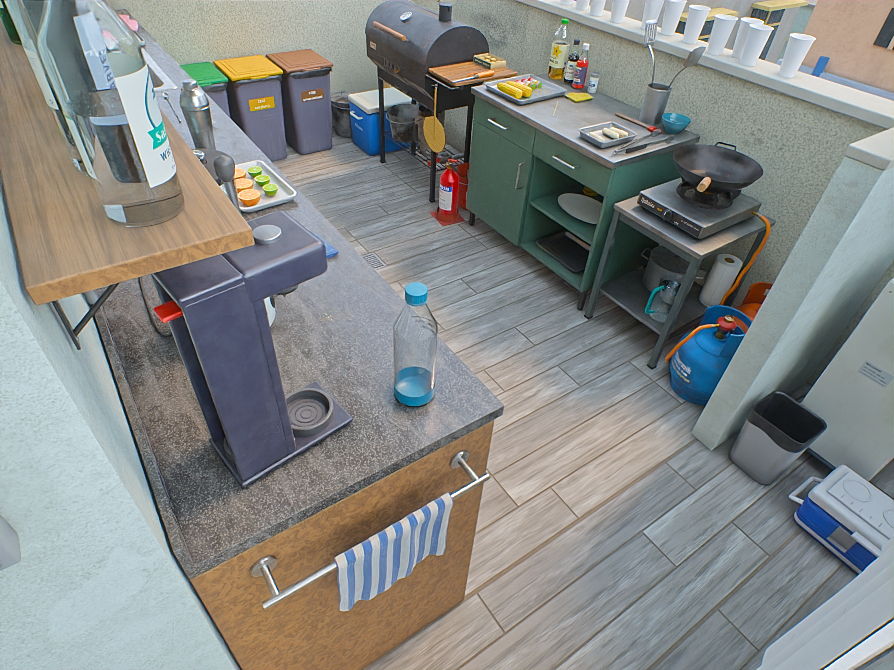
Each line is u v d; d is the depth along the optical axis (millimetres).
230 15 3497
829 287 1752
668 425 2263
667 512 1970
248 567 933
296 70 3523
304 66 3558
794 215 2286
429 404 1107
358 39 4041
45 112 796
